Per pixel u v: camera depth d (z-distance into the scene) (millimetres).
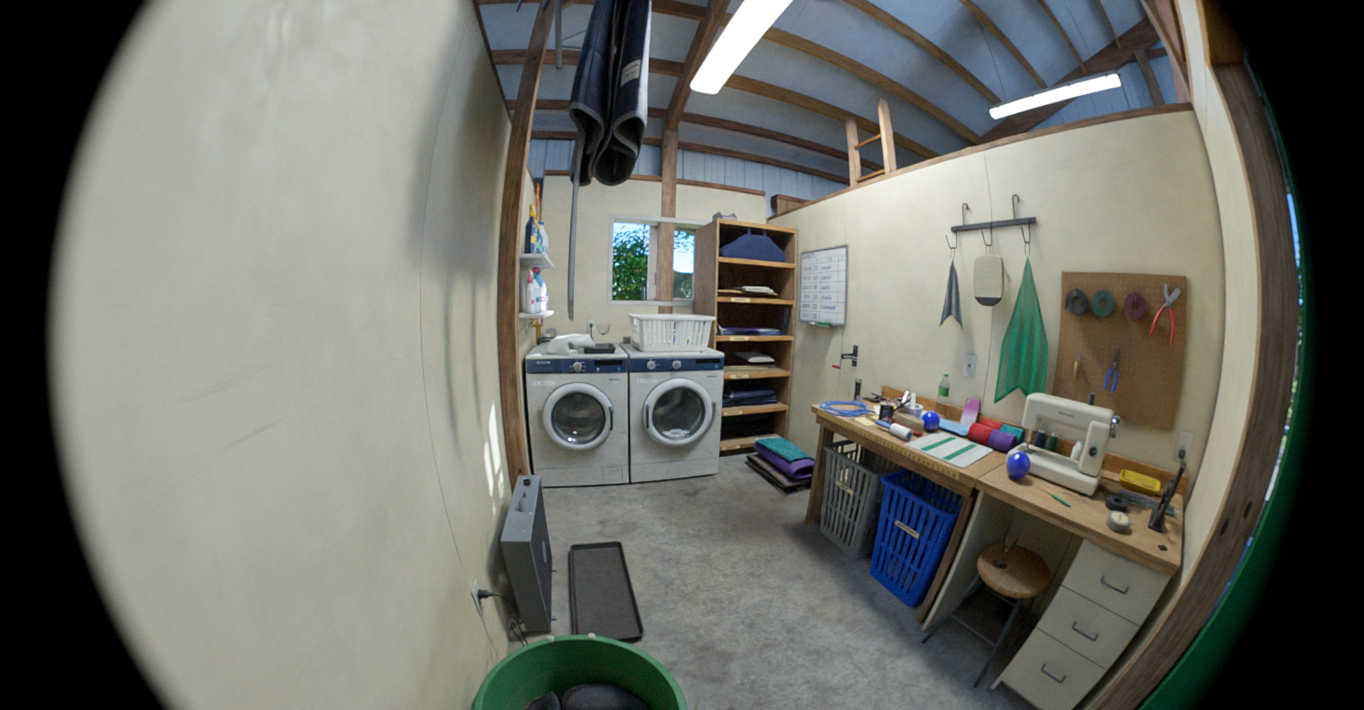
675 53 2455
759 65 2592
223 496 125
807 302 2888
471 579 827
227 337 161
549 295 2999
